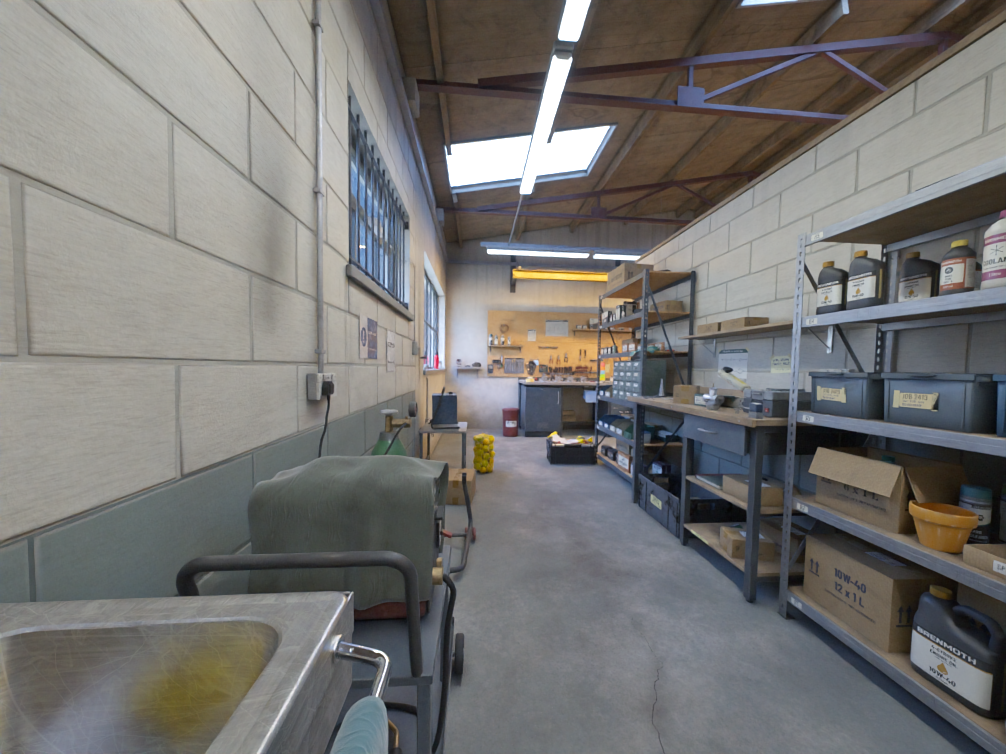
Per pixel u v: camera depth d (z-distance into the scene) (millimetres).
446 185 4329
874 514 1311
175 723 338
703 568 2001
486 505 2864
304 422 1163
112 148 544
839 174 1849
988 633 1121
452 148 3742
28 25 441
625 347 3432
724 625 1555
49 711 329
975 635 1065
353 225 1968
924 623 1151
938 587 1157
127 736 334
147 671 338
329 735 336
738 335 2541
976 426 1050
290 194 1057
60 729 329
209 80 737
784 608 1610
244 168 850
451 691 1219
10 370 427
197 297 712
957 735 1097
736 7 2542
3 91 419
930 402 1139
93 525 522
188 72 683
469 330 6346
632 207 6071
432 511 738
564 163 4417
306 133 1150
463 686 1238
